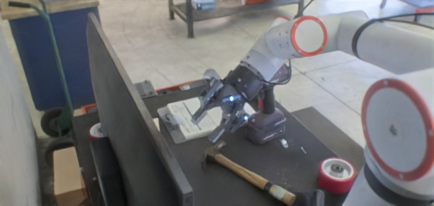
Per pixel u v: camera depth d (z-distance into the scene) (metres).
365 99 0.482
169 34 4.980
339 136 3.118
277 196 1.112
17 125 2.289
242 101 0.897
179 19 5.421
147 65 4.263
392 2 5.800
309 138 1.360
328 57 4.318
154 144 0.565
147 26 5.230
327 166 1.189
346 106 3.488
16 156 1.986
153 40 4.832
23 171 2.083
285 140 1.354
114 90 0.747
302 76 3.970
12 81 2.564
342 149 2.982
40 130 3.298
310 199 1.123
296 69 4.100
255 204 1.112
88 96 3.476
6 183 1.588
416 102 0.403
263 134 1.315
